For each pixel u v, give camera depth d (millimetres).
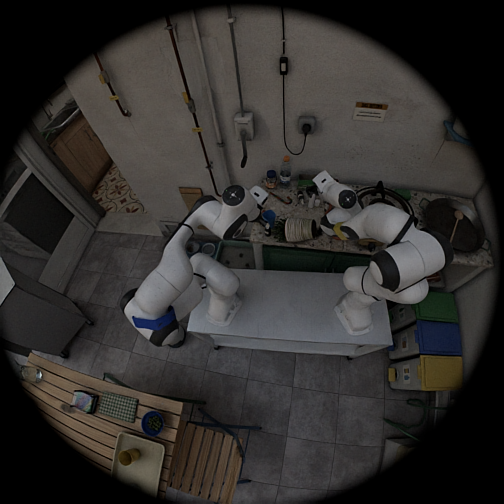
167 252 662
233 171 1479
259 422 1480
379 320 1095
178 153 1423
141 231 2471
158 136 1328
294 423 1452
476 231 1095
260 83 974
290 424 1451
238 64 914
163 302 622
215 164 1454
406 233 546
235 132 1227
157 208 1997
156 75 1000
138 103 1146
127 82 1042
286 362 1662
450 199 1179
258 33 787
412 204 1240
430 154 1077
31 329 1461
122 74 1003
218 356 1738
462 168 1078
